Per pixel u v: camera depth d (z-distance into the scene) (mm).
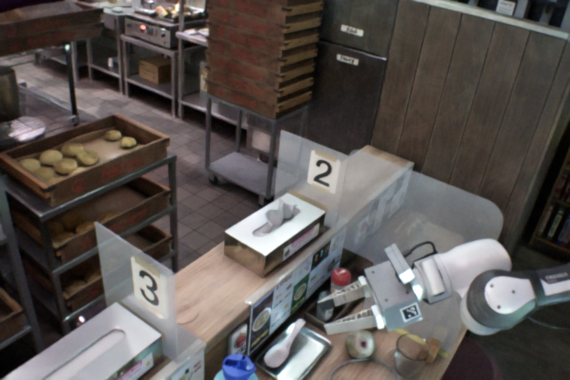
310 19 2861
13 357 2088
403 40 1576
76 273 2175
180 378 908
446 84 1550
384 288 927
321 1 2950
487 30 1412
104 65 4953
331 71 3101
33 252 1933
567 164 2982
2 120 1992
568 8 2279
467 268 907
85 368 778
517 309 791
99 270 2177
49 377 759
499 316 790
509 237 1620
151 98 4828
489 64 1447
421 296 925
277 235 1154
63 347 808
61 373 769
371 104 3027
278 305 1172
